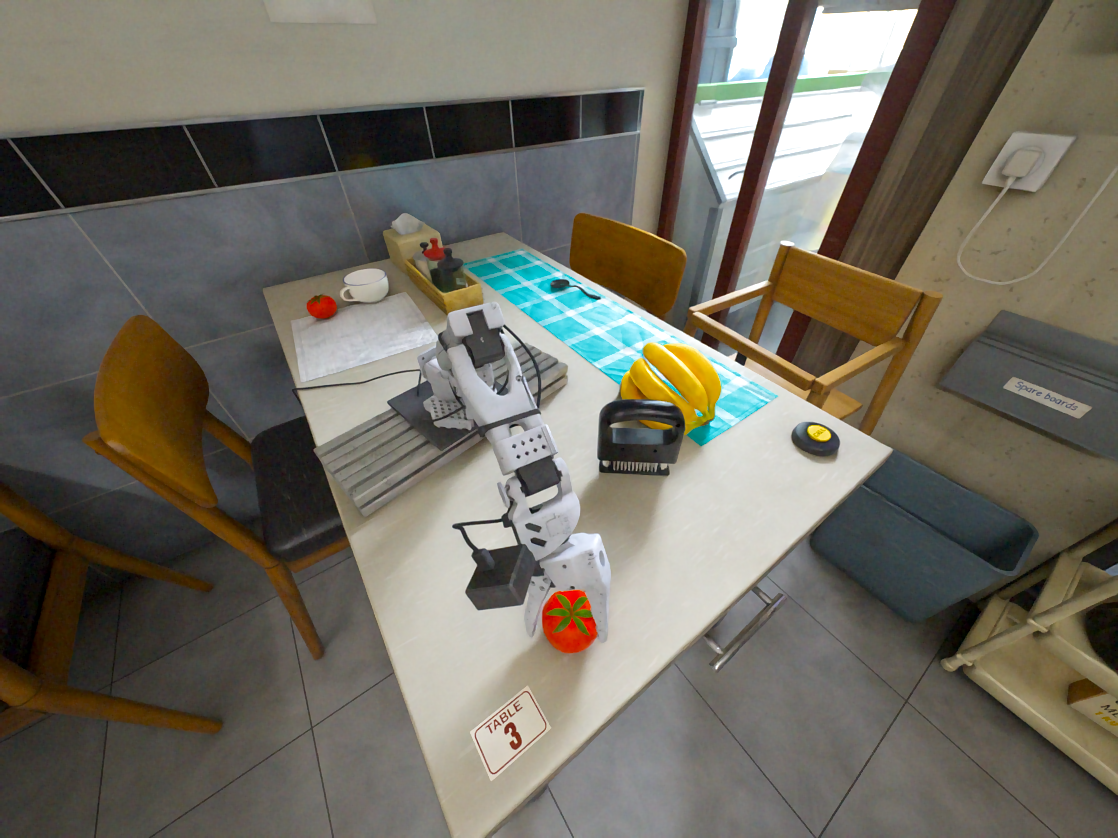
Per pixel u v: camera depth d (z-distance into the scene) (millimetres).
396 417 593
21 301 800
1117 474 817
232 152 857
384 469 529
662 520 507
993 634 1012
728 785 867
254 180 901
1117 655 779
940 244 895
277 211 953
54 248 787
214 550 1286
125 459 550
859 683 1003
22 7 639
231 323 1022
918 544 984
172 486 601
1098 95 663
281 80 846
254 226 944
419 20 920
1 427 881
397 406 603
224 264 950
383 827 825
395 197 1081
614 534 493
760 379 718
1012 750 905
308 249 1031
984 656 1013
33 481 964
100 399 597
